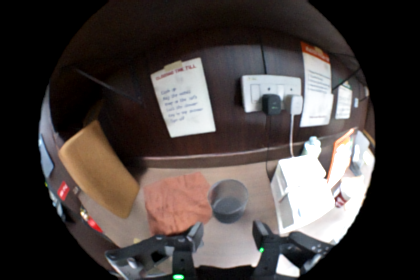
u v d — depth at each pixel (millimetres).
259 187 266
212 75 235
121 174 251
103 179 175
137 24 70
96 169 160
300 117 258
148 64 221
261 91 206
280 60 184
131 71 223
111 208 160
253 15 90
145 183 348
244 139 323
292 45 146
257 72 216
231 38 176
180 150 369
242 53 195
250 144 330
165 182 337
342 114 189
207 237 169
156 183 344
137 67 223
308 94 210
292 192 138
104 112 309
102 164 187
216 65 220
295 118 263
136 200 274
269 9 54
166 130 330
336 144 114
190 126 312
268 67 203
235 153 336
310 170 150
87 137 146
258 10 68
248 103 227
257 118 282
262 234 52
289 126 281
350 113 158
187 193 296
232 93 254
